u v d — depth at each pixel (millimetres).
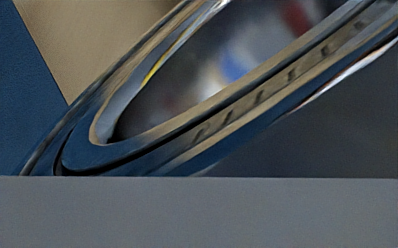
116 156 96
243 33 137
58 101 303
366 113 74
